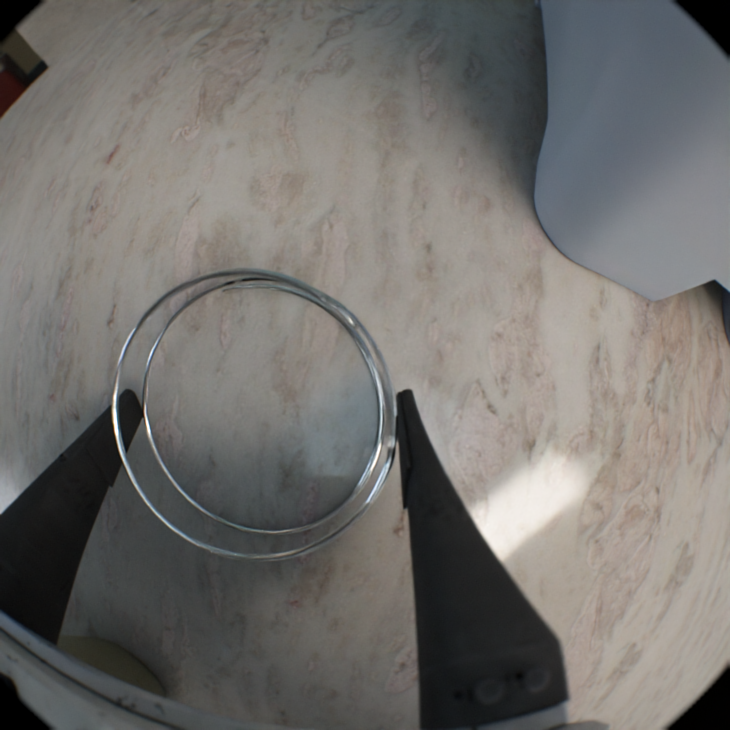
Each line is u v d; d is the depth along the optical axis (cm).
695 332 11.9
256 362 12.2
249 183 12.9
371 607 11.3
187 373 12.2
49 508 6.3
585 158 7.8
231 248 12.6
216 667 11.0
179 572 11.5
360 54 13.5
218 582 11.5
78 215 13.1
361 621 11.2
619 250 9.7
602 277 12.2
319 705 10.8
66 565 6.2
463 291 12.3
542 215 11.9
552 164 10.1
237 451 11.9
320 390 12.1
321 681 10.9
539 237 12.4
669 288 10.1
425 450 8.2
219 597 11.4
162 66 13.9
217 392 12.1
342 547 11.6
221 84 13.5
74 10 14.3
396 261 12.4
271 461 11.9
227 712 10.7
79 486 7.6
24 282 12.9
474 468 11.7
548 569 11.2
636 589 10.9
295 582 11.4
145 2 15.4
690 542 10.9
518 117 13.0
